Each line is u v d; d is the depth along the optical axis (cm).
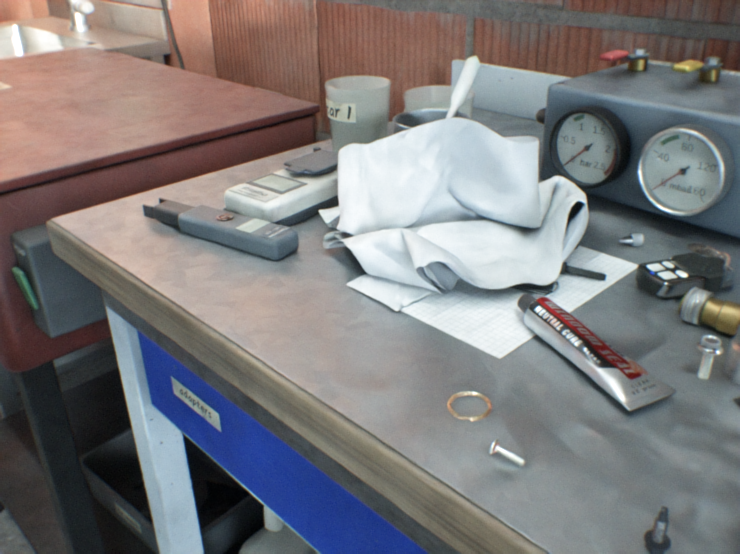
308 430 42.6
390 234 50.8
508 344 45.6
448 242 56.4
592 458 36.3
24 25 183.4
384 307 50.4
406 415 39.6
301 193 63.4
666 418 38.9
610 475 35.2
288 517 57.5
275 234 57.3
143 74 113.7
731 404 39.9
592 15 86.4
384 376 43.0
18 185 70.6
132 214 66.9
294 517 56.7
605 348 42.2
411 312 49.5
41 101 98.7
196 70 155.9
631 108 60.3
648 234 60.4
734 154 55.2
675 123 57.9
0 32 182.9
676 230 61.0
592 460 36.1
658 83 64.8
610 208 65.7
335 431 40.3
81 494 88.9
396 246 50.8
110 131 84.4
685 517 32.7
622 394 39.2
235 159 87.6
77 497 88.7
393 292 51.4
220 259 57.8
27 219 72.2
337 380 42.7
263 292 52.7
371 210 55.9
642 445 37.0
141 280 55.0
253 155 89.3
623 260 56.0
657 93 61.5
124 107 94.7
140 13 160.3
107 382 159.4
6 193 70.4
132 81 109.2
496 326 47.6
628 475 35.1
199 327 49.1
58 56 129.7
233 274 55.4
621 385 39.6
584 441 37.4
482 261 55.3
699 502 33.5
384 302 50.5
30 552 141.9
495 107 96.4
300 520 56.1
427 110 65.0
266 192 62.7
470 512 33.7
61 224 65.1
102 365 200.0
